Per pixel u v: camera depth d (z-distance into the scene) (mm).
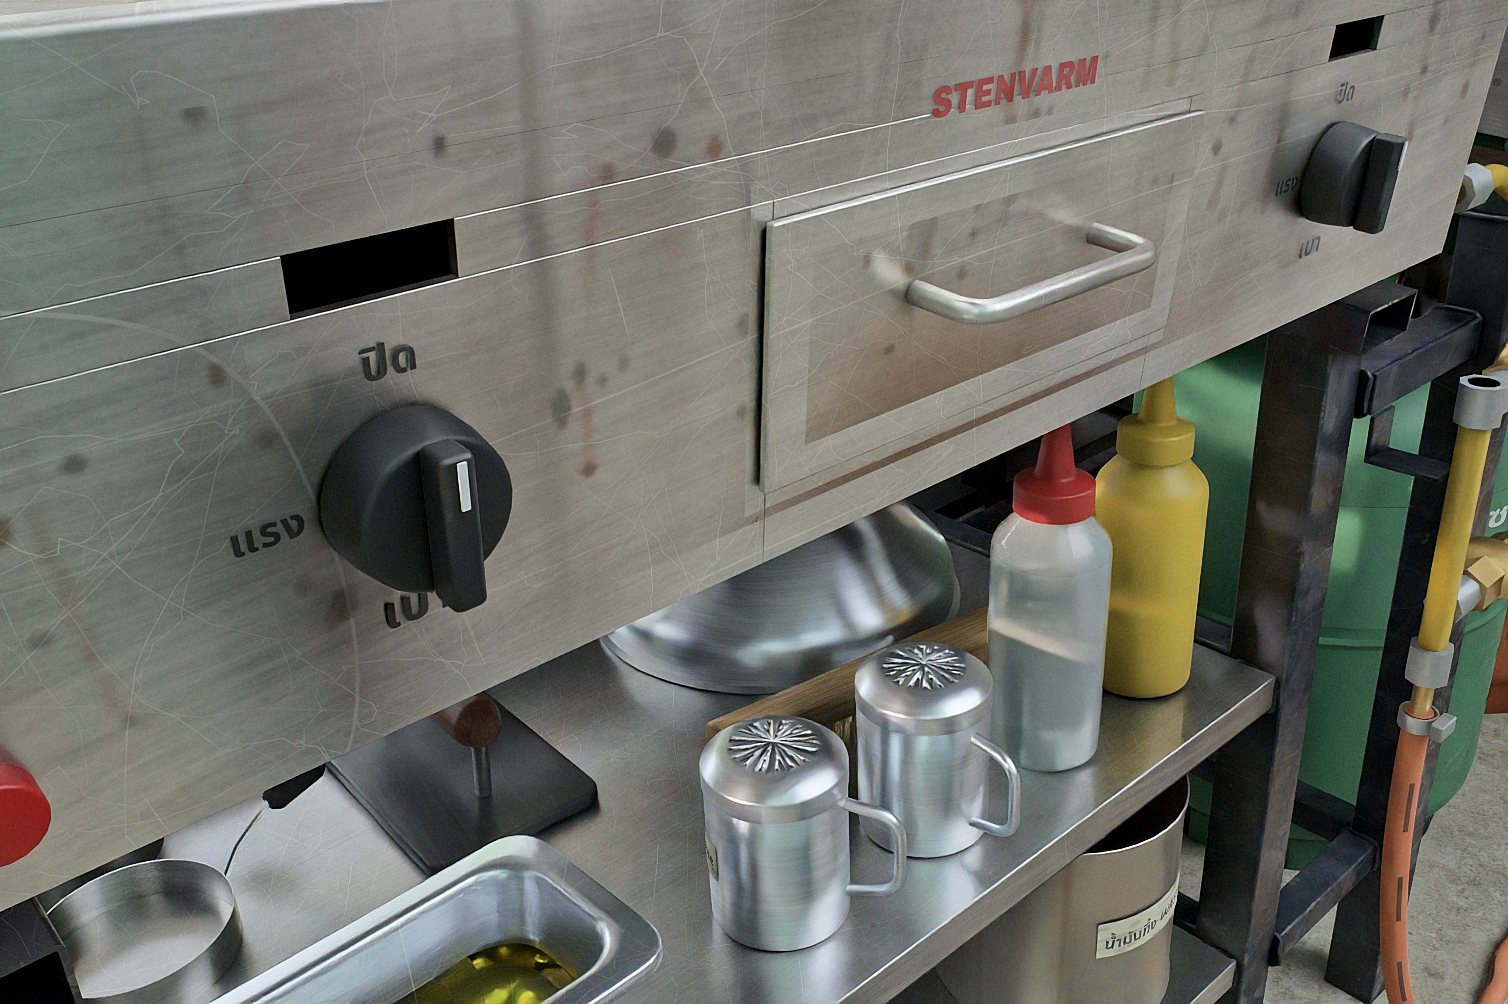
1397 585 912
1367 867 989
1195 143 482
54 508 264
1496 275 801
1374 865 994
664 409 364
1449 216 678
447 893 565
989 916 651
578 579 367
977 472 1564
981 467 1556
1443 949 1091
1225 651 828
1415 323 806
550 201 313
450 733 689
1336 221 559
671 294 350
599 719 788
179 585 288
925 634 790
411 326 301
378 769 739
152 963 625
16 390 250
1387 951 863
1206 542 1085
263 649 309
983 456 478
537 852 585
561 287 325
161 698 296
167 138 251
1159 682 774
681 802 715
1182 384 1083
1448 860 1185
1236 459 1039
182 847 700
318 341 288
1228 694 781
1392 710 945
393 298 296
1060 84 424
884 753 647
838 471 426
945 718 629
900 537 852
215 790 315
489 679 360
